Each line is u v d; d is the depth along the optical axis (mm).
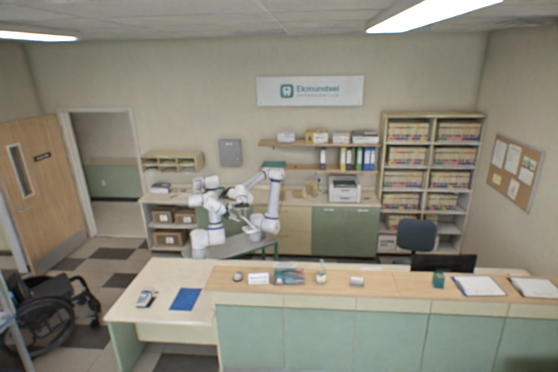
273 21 2592
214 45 4204
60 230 4740
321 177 4698
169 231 4832
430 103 4228
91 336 3448
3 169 3875
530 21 2649
